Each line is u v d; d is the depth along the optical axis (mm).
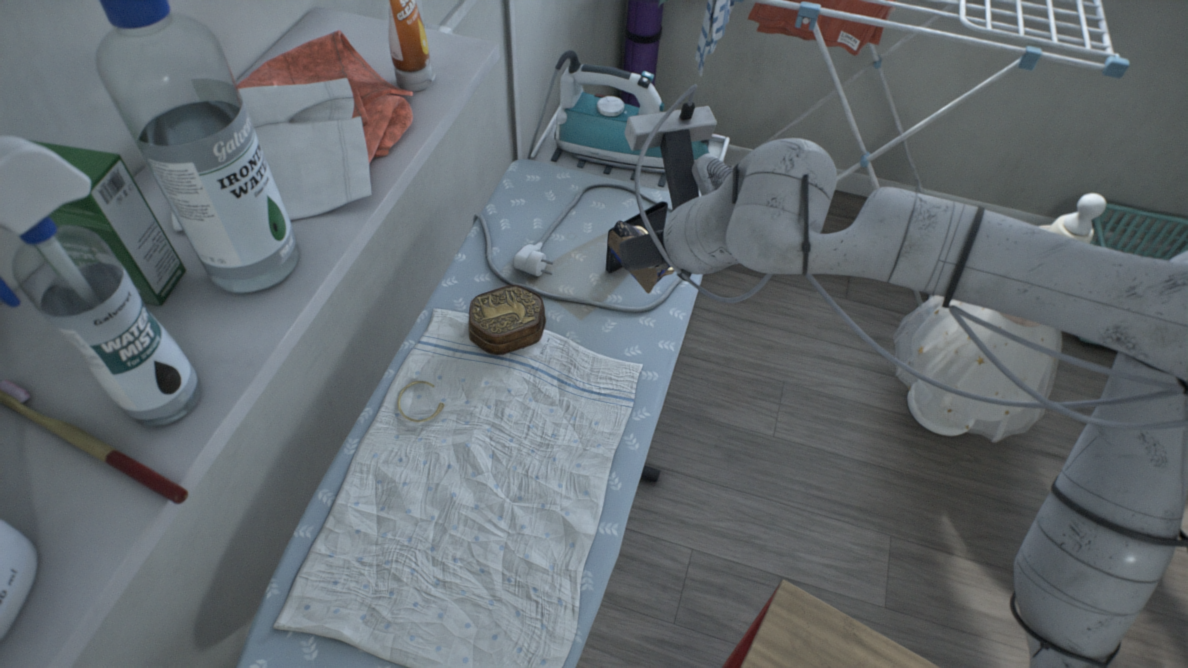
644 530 1873
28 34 554
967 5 1660
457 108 777
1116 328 487
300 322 594
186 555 919
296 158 678
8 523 478
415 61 750
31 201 384
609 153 1328
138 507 489
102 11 610
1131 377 500
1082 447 574
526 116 1745
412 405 1005
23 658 429
